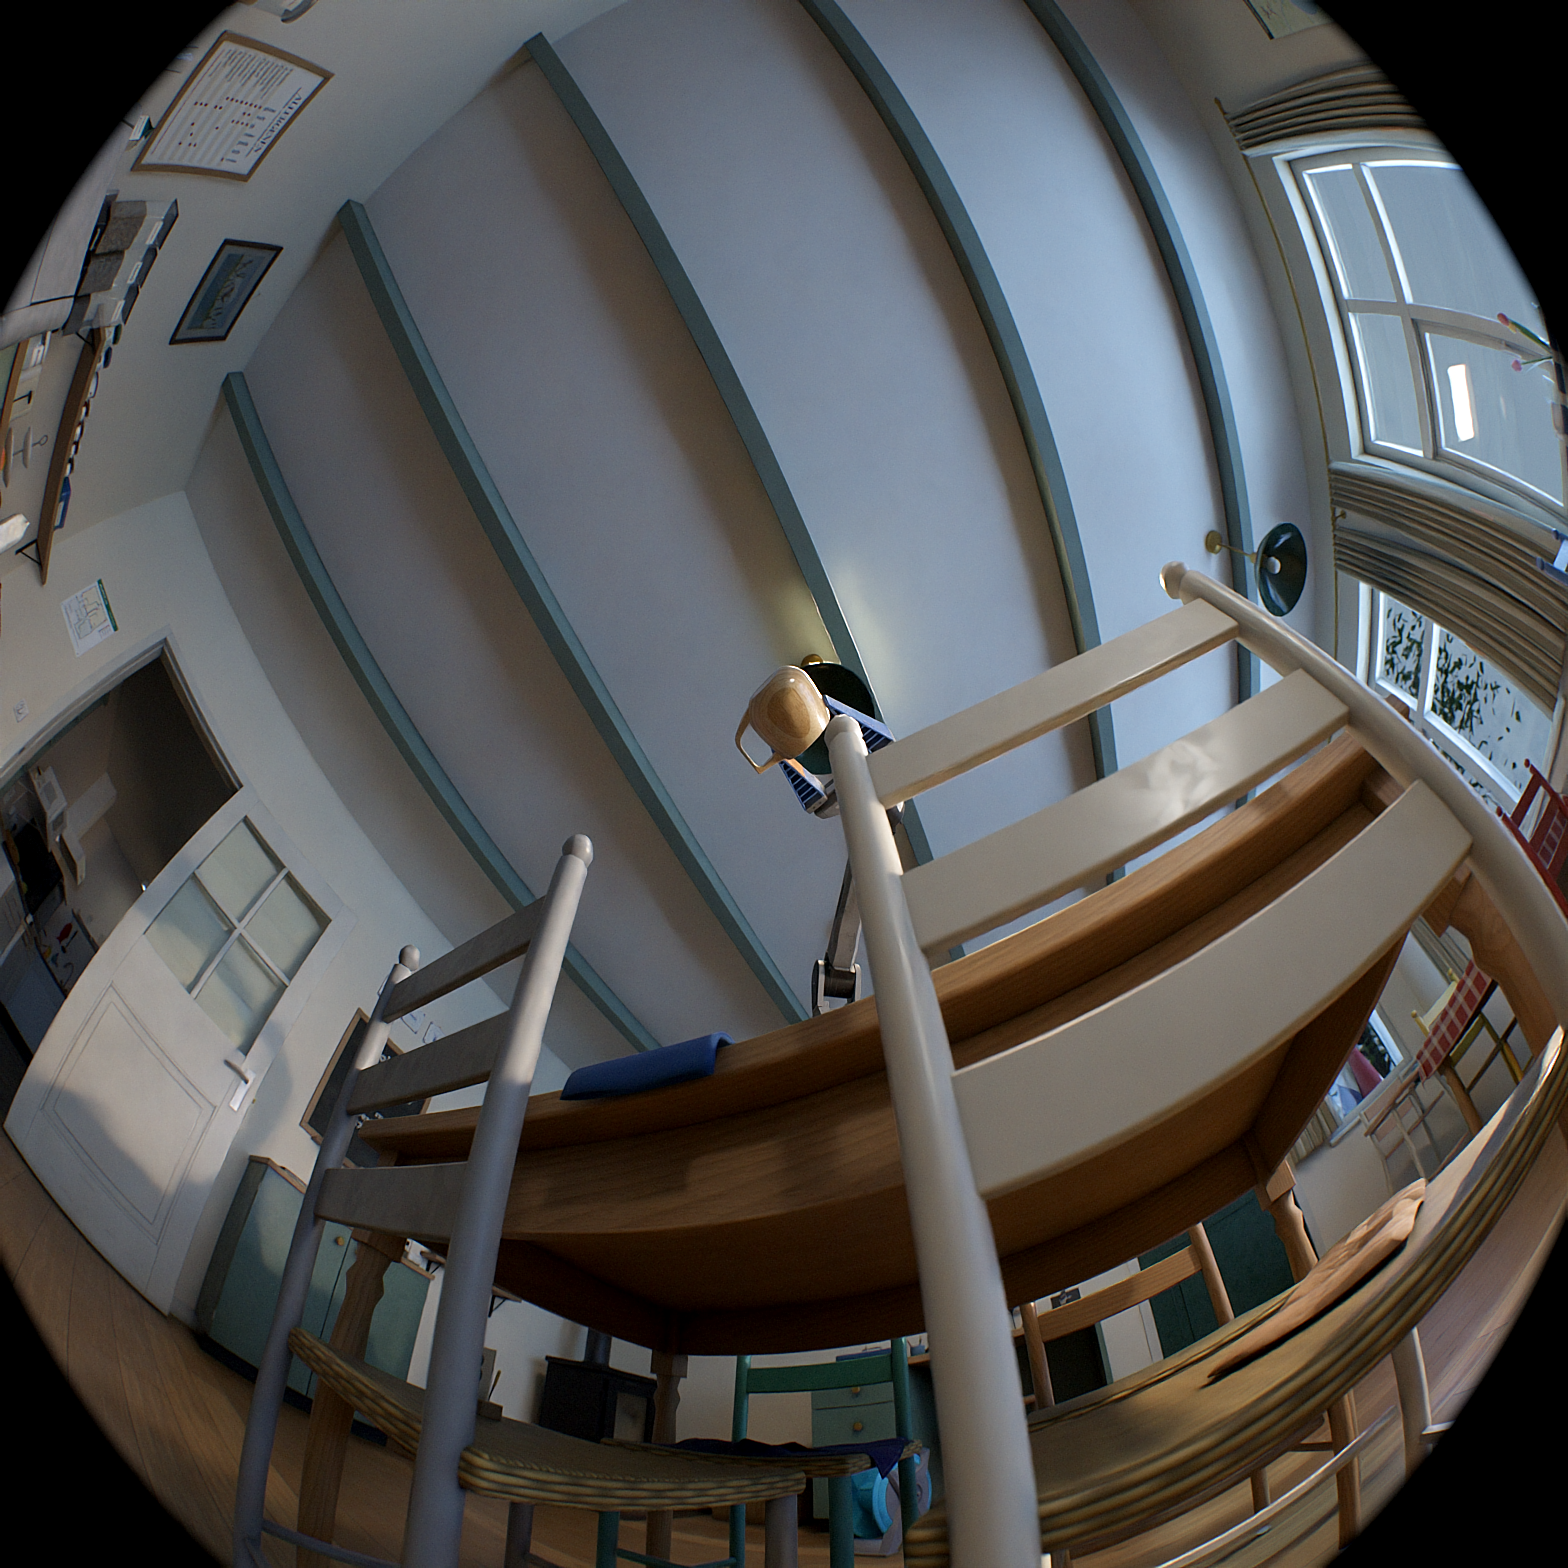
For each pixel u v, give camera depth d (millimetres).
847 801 372
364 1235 413
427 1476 107
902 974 255
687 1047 389
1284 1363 70
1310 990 142
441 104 839
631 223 1321
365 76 461
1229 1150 577
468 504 1783
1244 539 1662
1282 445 1504
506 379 1569
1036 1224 608
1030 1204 557
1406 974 1467
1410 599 1062
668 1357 746
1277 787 287
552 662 2107
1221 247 1114
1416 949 1380
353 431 1572
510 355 1526
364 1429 819
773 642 2082
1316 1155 1385
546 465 1739
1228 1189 534
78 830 1863
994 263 1369
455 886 2679
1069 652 2073
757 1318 777
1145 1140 499
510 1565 197
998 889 272
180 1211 719
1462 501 569
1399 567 1077
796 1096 392
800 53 954
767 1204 331
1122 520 1794
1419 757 145
